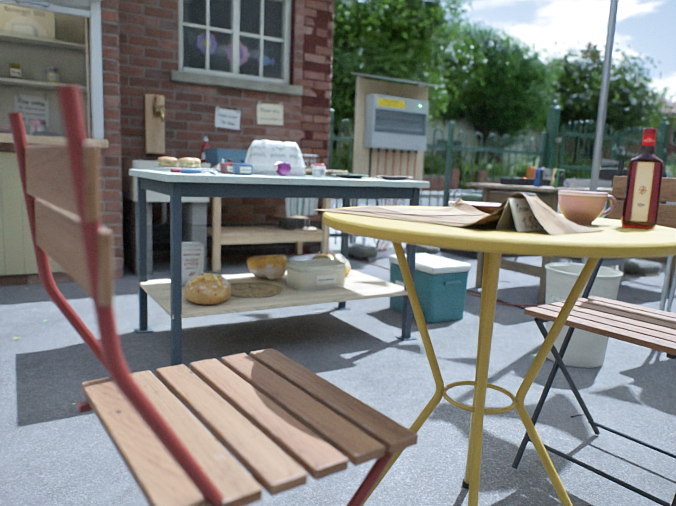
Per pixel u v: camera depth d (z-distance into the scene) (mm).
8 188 3250
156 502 555
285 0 4707
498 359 2399
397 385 2061
